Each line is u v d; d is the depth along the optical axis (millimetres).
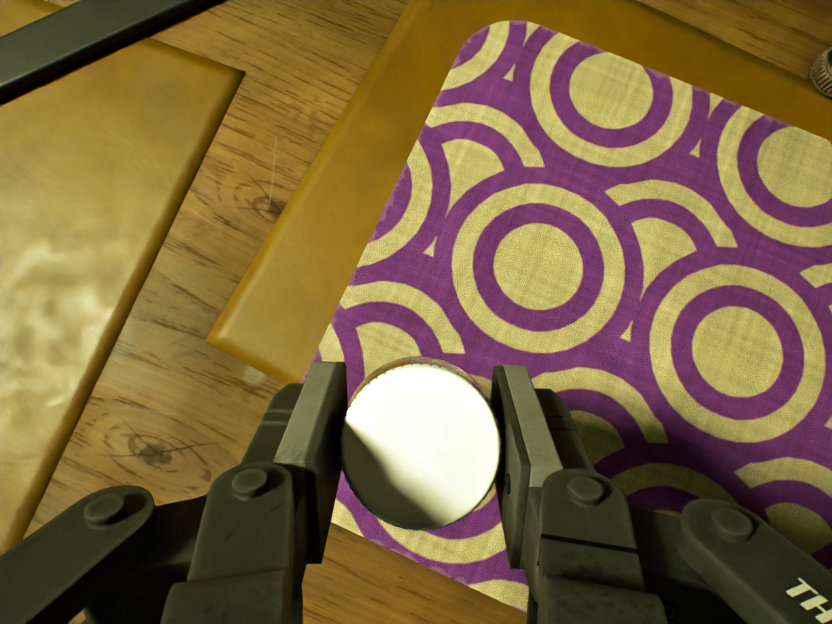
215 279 199
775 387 190
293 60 214
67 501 186
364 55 214
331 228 202
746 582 65
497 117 207
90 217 203
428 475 100
